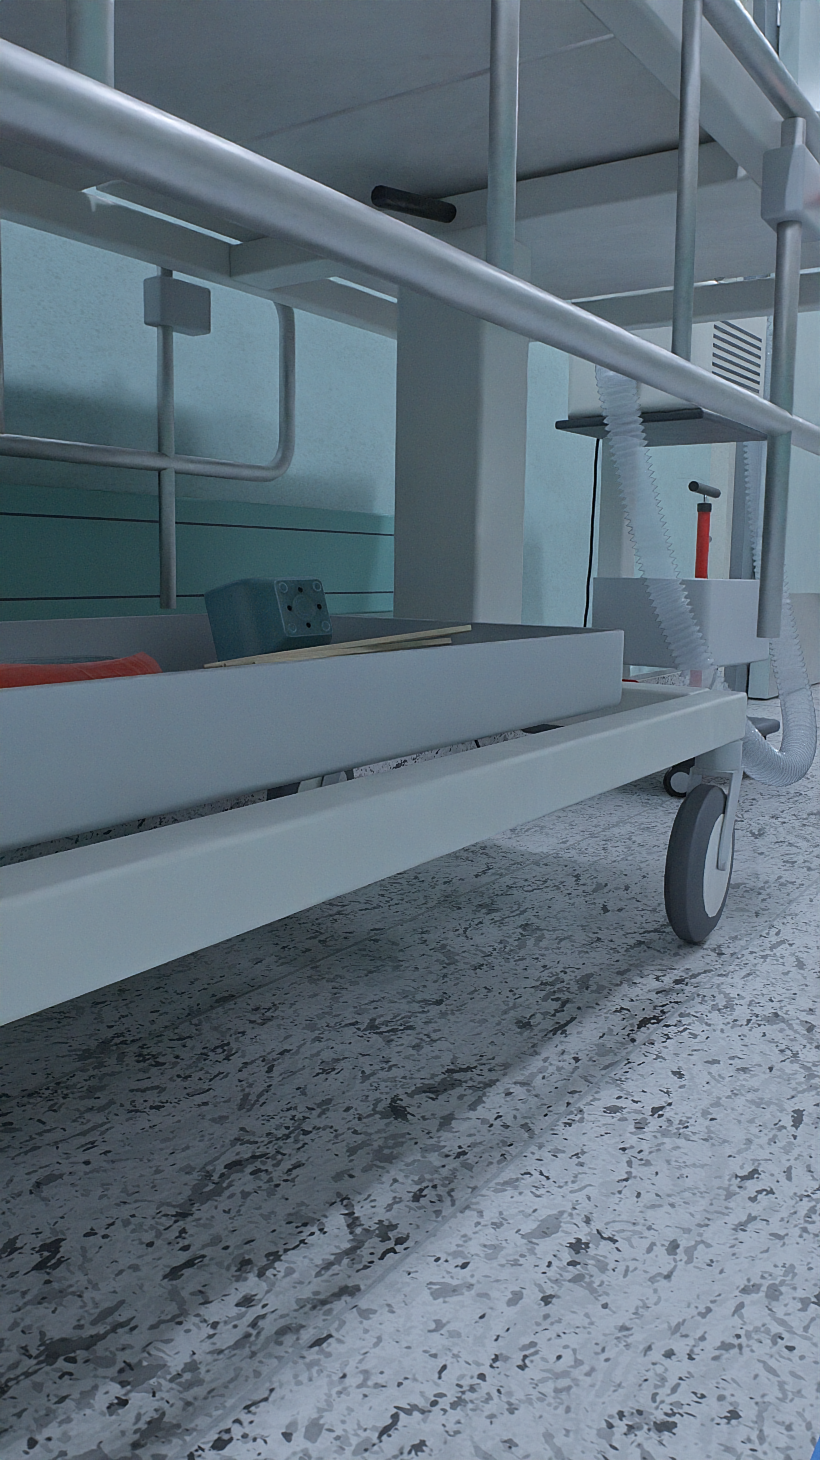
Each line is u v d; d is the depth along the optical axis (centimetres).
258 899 45.6
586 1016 82.7
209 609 95.1
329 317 130.7
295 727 53.4
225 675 48.9
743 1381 44.5
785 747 177.2
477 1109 68.0
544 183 91.2
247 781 50.9
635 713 84.6
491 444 97.7
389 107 79.0
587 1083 71.7
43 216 93.6
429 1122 66.3
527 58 71.2
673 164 84.5
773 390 76.8
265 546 138.1
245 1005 83.8
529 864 125.5
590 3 55.9
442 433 98.4
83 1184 58.6
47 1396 43.0
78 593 114.4
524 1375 44.9
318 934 100.5
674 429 169.0
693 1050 76.8
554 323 45.7
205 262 110.2
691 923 95.0
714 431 170.2
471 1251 53.5
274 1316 48.4
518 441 101.8
